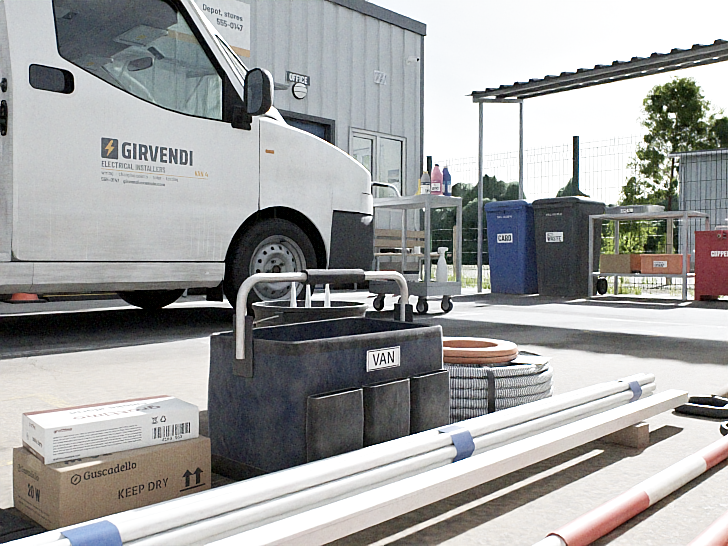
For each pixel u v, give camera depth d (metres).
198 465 1.034
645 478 1.137
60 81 3.006
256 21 7.595
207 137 3.537
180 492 1.011
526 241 7.475
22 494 0.962
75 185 3.056
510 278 7.599
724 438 1.268
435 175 4.674
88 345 2.863
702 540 0.801
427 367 1.278
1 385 1.941
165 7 3.575
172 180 3.399
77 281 3.088
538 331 3.532
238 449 1.109
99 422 0.952
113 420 0.965
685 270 6.344
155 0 3.534
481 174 7.791
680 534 0.901
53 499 0.889
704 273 6.296
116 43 3.972
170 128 3.386
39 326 3.655
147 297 4.935
